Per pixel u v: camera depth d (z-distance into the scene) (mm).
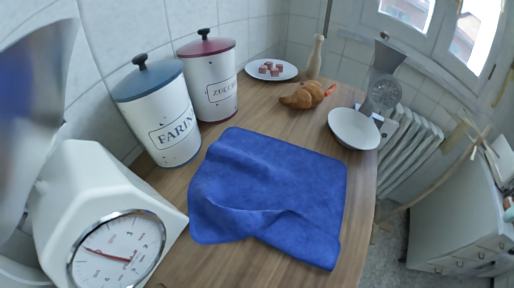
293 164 279
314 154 293
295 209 227
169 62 191
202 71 247
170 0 197
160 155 232
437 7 223
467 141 434
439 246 438
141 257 127
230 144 303
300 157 289
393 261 755
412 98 580
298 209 227
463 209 368
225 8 325
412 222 813
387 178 871
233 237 195
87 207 67
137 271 122
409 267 599
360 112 367
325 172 268
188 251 184
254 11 431
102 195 80
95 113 174
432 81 455
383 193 919
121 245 100
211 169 269
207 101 294
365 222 209
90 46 122
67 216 52
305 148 302
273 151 296
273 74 475
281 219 215
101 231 79
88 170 85
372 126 316
